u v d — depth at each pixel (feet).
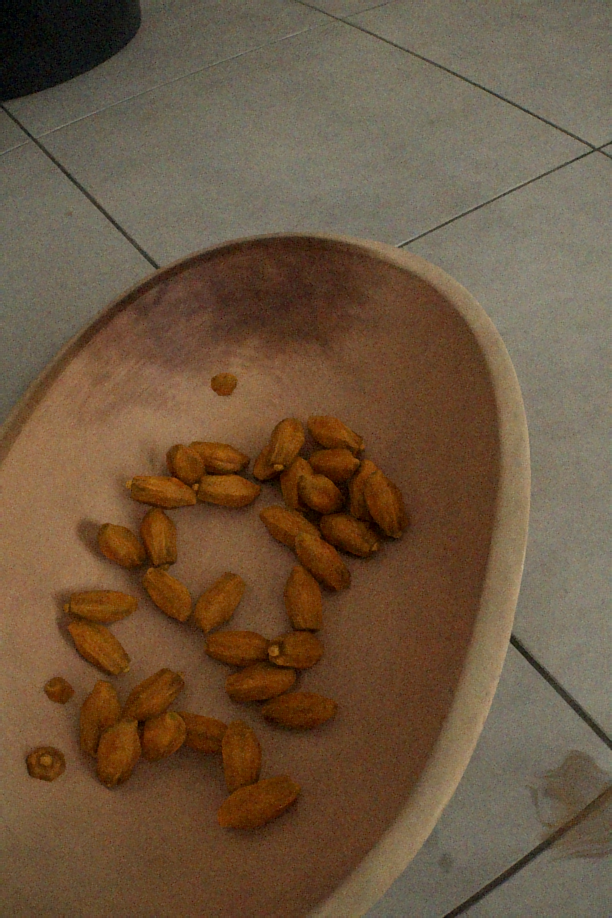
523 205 2.246
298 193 2.376
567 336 1.920
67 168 2.608
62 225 2.405
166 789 1.277
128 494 1.631
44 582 1.459
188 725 1.303
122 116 2.787
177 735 1.240
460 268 2.103
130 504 1.626
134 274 2.220
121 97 2.884
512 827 1.263
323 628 1.476
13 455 1.431
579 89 2.632
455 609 1.253
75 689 1.396
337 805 1.147
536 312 1.979
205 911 1.018
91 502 1.573
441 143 2.477
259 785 1.183
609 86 2.635
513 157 2.399
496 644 1.110
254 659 1.376
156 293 1.644
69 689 1.380
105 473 1.608
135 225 2.361
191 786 1.283
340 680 1.389
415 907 1.200
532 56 2.804
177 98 2.825
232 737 1.251
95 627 1.403
